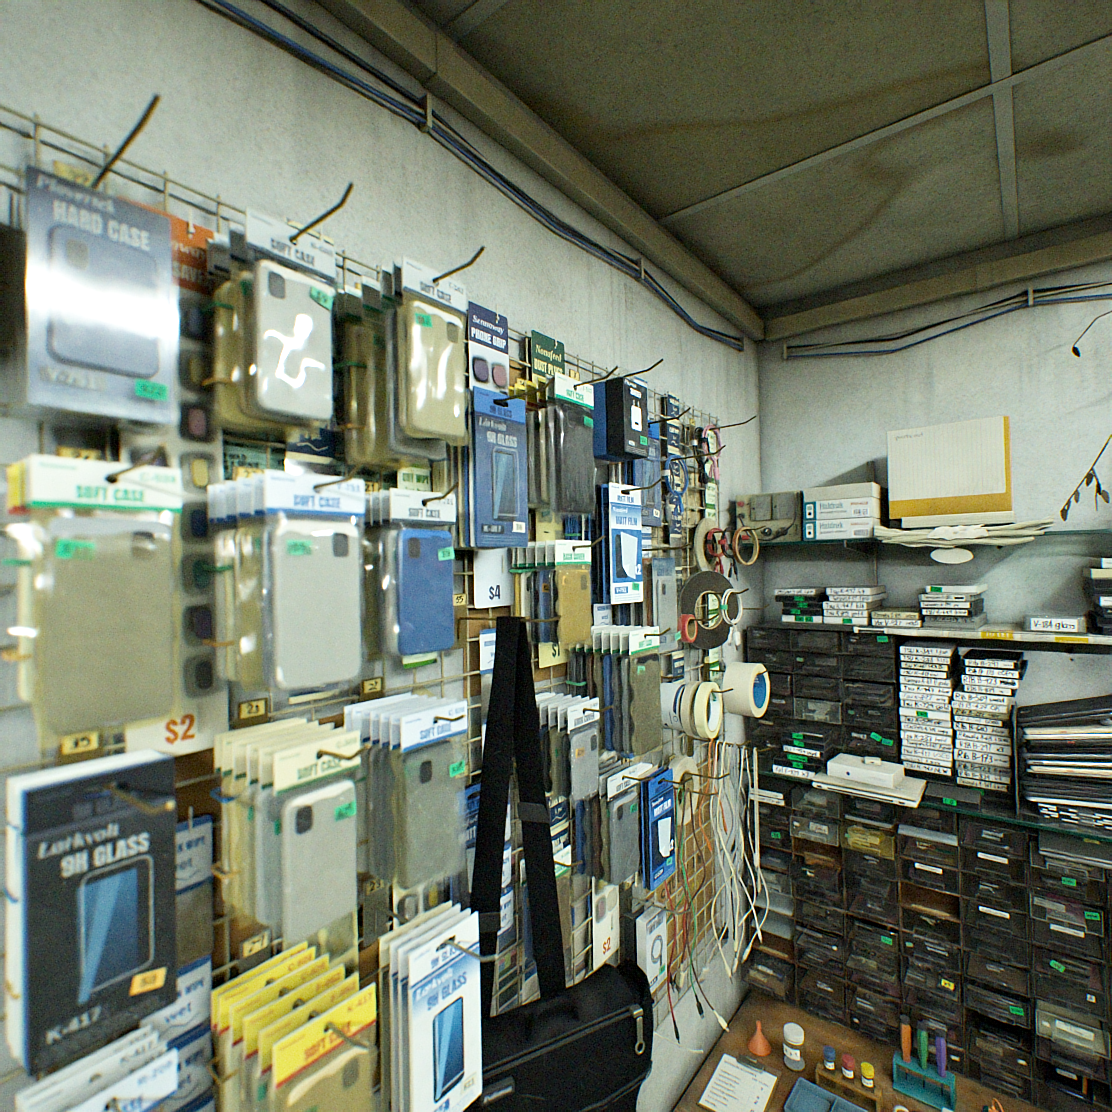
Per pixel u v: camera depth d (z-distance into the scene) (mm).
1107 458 1323
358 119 727
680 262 1332
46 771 458
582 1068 736
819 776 1376
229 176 607
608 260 1157
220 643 537
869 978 1412
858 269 1552
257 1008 537
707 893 1425
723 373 1582
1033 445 1401
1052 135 1072
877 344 1598
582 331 1084
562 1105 718
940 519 1282
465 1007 636
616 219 1130
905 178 1185
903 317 1561
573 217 1071
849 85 950
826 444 1675
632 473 1064
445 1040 614
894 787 1299
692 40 863
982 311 1459
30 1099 434
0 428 467
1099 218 1331
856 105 993
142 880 461
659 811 1063
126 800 416
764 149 1094
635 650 915
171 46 568
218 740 552
